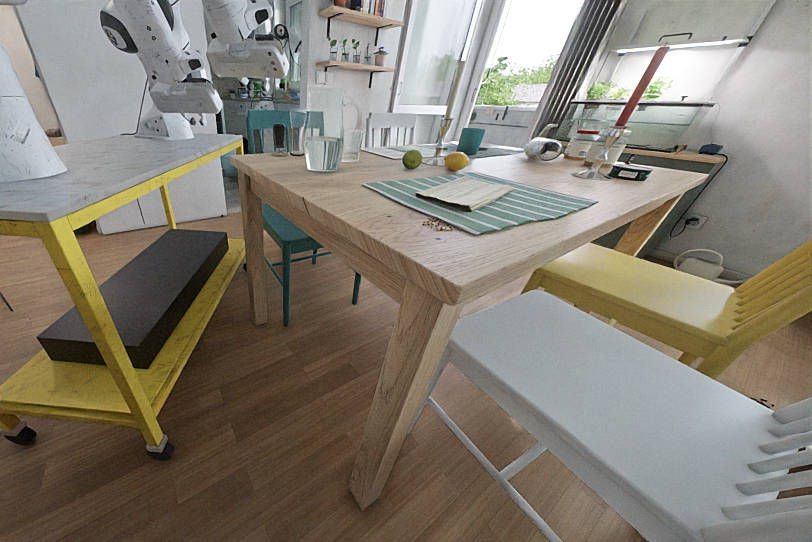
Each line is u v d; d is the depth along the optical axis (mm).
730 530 323
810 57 1401
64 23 1444
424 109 2809
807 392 1047
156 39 619
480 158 1040
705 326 686
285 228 1121
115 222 1991
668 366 573
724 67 1605
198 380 1003
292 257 1809
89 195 457
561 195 616
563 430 454
